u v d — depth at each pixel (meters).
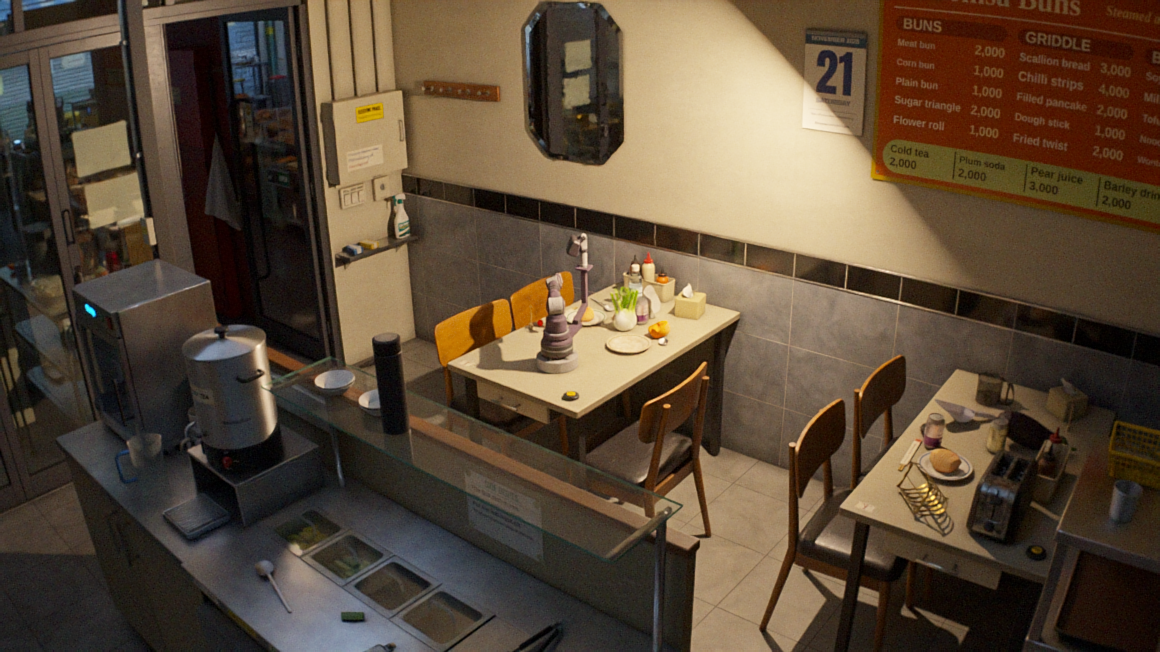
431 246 5.477
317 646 1.965
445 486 2.346
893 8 3.262
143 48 2.868
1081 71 2.865
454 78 4.930
